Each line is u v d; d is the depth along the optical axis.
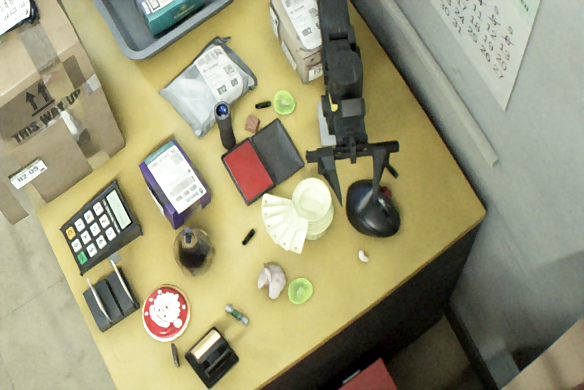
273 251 1.779
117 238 1.860
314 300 1.717
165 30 2.027
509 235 1.626
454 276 1.944
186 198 1.805
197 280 1.812
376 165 1.485
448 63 1.581
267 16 1.962
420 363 2.268
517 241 1.596
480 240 1.807
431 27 1.585
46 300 2.698
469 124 1.570
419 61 1.724
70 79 1.679
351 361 2.014
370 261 1.704
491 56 1.374
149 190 1.858
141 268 1.860
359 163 1.779
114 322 1.823
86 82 1.711
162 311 1.795
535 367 0.981
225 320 1.764
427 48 1.651
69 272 1.908
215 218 1.844
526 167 1.421
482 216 1.653
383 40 1.878
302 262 1.751
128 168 1.947
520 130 1.386
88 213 1.903
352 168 1.781
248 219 1.820
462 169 1.744
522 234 1.557
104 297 1.828
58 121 1.754
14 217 1.952
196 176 1.818
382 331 1.947
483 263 1.844
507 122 1.427
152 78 2.002
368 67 1.842
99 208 1.892
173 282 1.827
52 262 2.735
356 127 1.509
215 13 1.994
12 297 2.737
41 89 1.657
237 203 1.840
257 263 1.782
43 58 1.622
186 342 1.775
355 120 1.504
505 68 1.340
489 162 1.546
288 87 1.889
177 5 1.974
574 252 1.347
